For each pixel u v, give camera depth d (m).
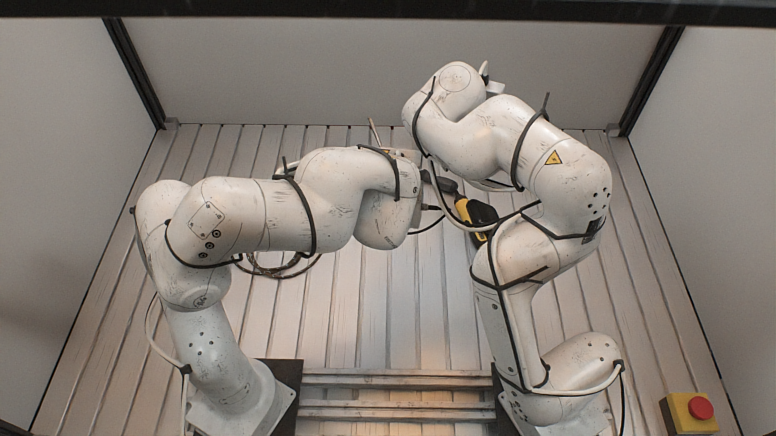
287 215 0.506
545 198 0.553
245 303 1.041
